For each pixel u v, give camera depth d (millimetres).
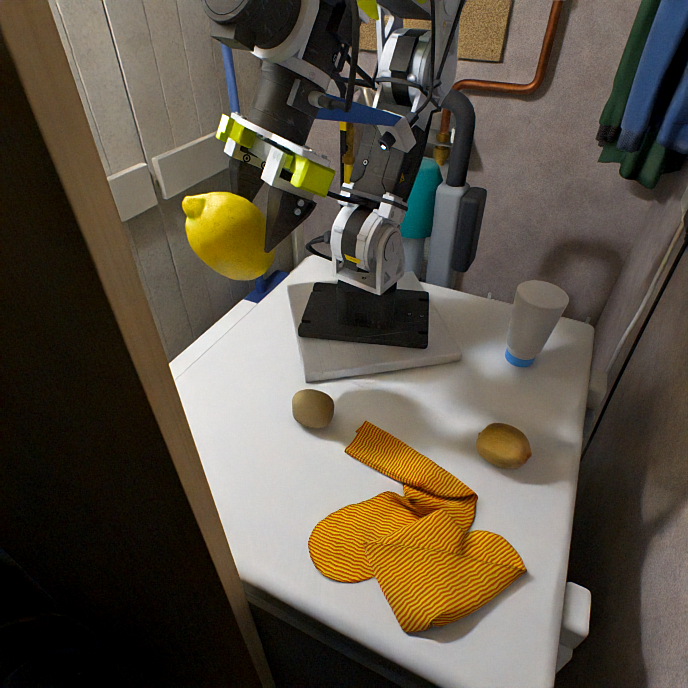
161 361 227
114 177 911
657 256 915
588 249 1269
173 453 257
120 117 903
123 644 984
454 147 784
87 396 258
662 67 680
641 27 812
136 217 1007
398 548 414
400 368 615
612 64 1017
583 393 591
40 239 183
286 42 342
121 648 1058
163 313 1168
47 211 170
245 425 545
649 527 545
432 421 552
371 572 415
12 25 130
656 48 677
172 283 1166
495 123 1186
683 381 583
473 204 807
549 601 400
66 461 352
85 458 327
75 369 243
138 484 310
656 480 568
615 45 996
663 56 674
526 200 1264
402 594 389
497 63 1108
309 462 506
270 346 654
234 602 399
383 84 531
